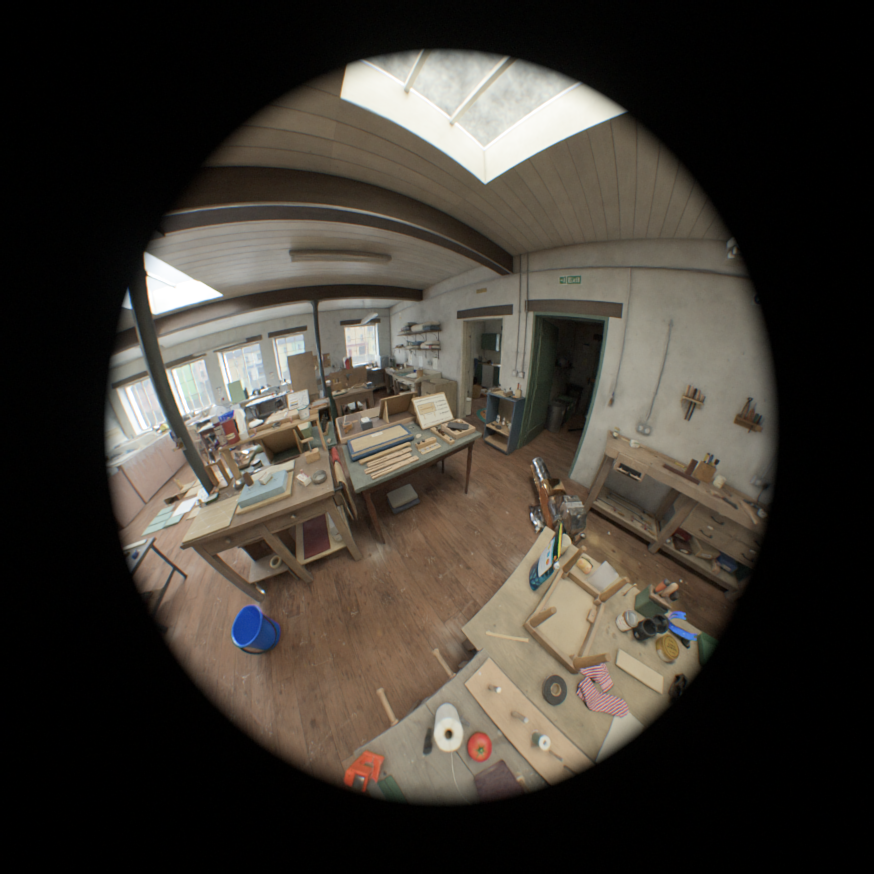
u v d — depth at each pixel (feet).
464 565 4.291
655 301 2.689
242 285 4.468
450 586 3.757
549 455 9.006
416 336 15.649
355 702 1.284
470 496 6.736
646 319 3.138
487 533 5.216
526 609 1.815
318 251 4.731
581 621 1.405
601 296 4.180
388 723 1.082
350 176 2.019
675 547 2.335
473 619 1.803
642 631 0.832
